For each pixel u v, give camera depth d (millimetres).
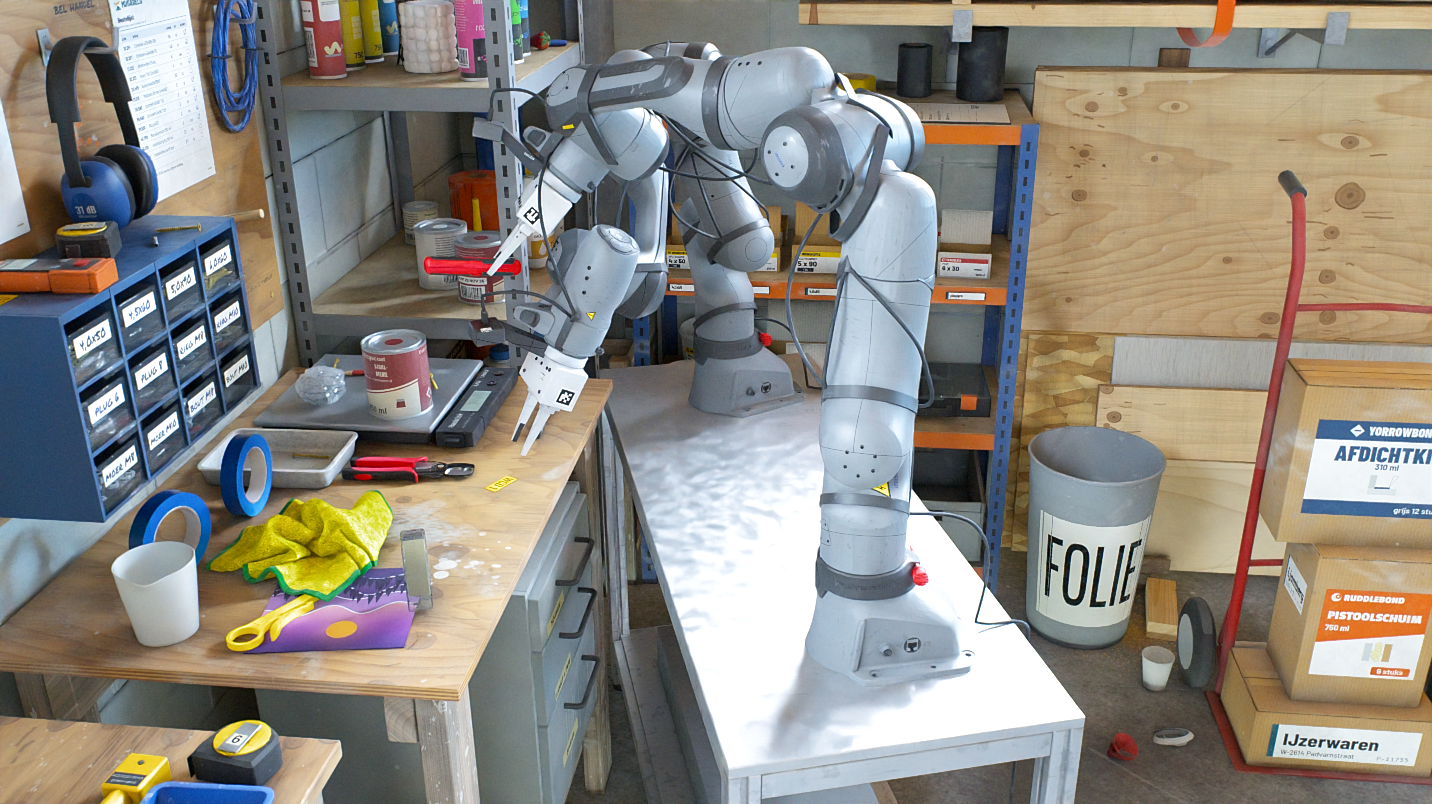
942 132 2759
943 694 1597
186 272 1667
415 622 1594
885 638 1620
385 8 2516
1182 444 3164
